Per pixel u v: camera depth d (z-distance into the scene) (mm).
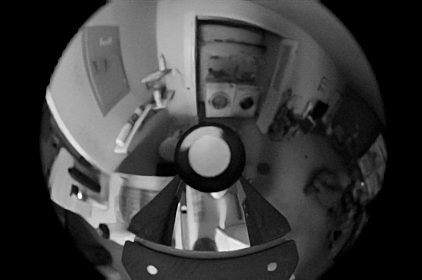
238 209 411
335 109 1586
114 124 451
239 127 2148
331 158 1591
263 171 1455
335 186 759
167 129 1644
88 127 227
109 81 320
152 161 1023
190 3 383
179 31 728
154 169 1046
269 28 669
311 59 892
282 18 448
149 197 360
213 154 57
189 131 68
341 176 1122
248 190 81
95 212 182
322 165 1465
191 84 1126
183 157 59
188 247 696
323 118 1926
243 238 213
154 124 1130
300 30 500
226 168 58
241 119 2359
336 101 1287
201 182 56
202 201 445
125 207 291
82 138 186
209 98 1941
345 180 985
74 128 130
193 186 59
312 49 707
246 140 1898
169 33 718
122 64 387
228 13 560
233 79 2003
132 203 317
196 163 56
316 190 959
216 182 56
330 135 2204
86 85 153
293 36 662
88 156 227
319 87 1329
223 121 2257
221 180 56
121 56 338
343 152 1572
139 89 720
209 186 55
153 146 1085
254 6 400
